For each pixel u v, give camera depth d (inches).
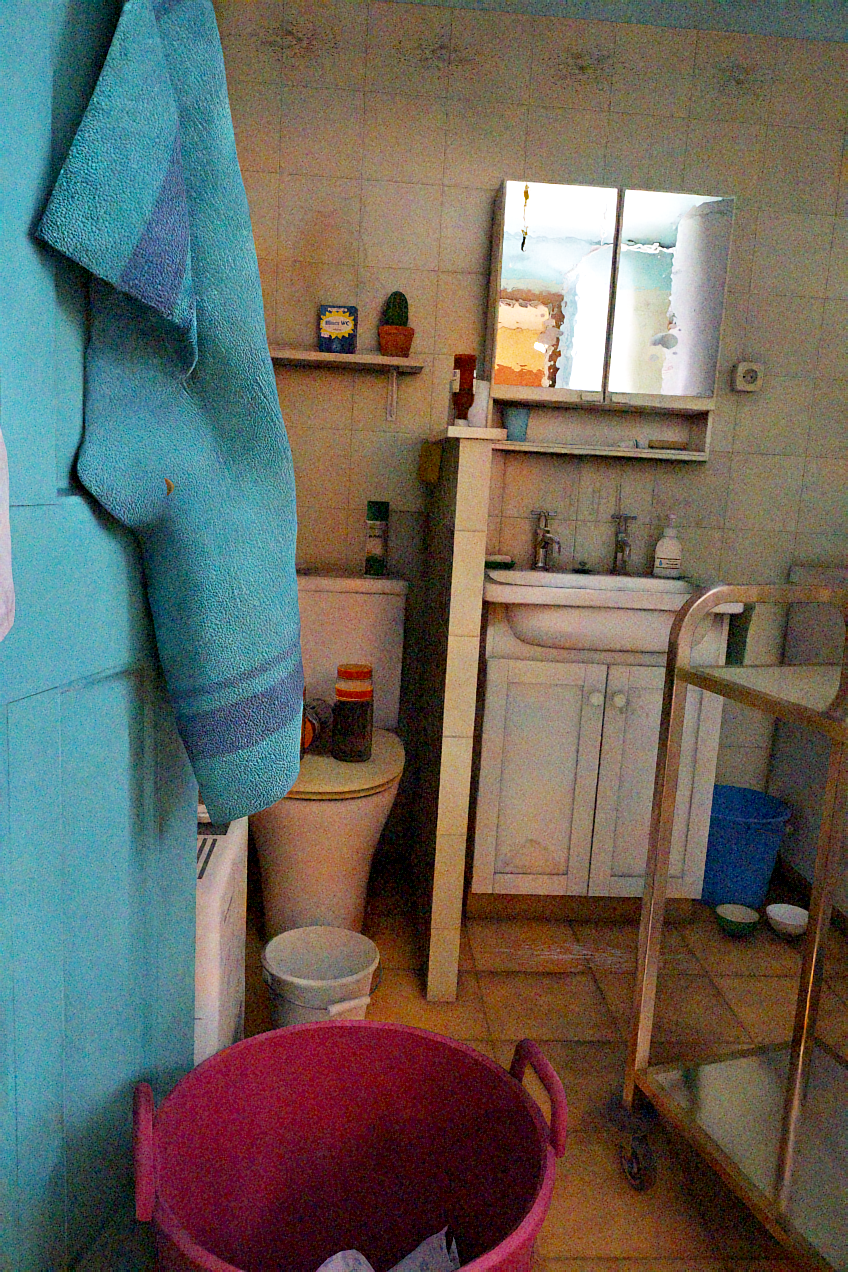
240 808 38.43
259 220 92.78
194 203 33.78
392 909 93.35
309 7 89.74
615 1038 73.76
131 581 37.57
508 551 100.02
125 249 31.03
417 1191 42.13
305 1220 42.51
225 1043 53.48
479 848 88.74
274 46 90.14
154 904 42.15
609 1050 72.16
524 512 99.40
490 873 89.25
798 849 98.07
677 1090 55.82
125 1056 41.34
